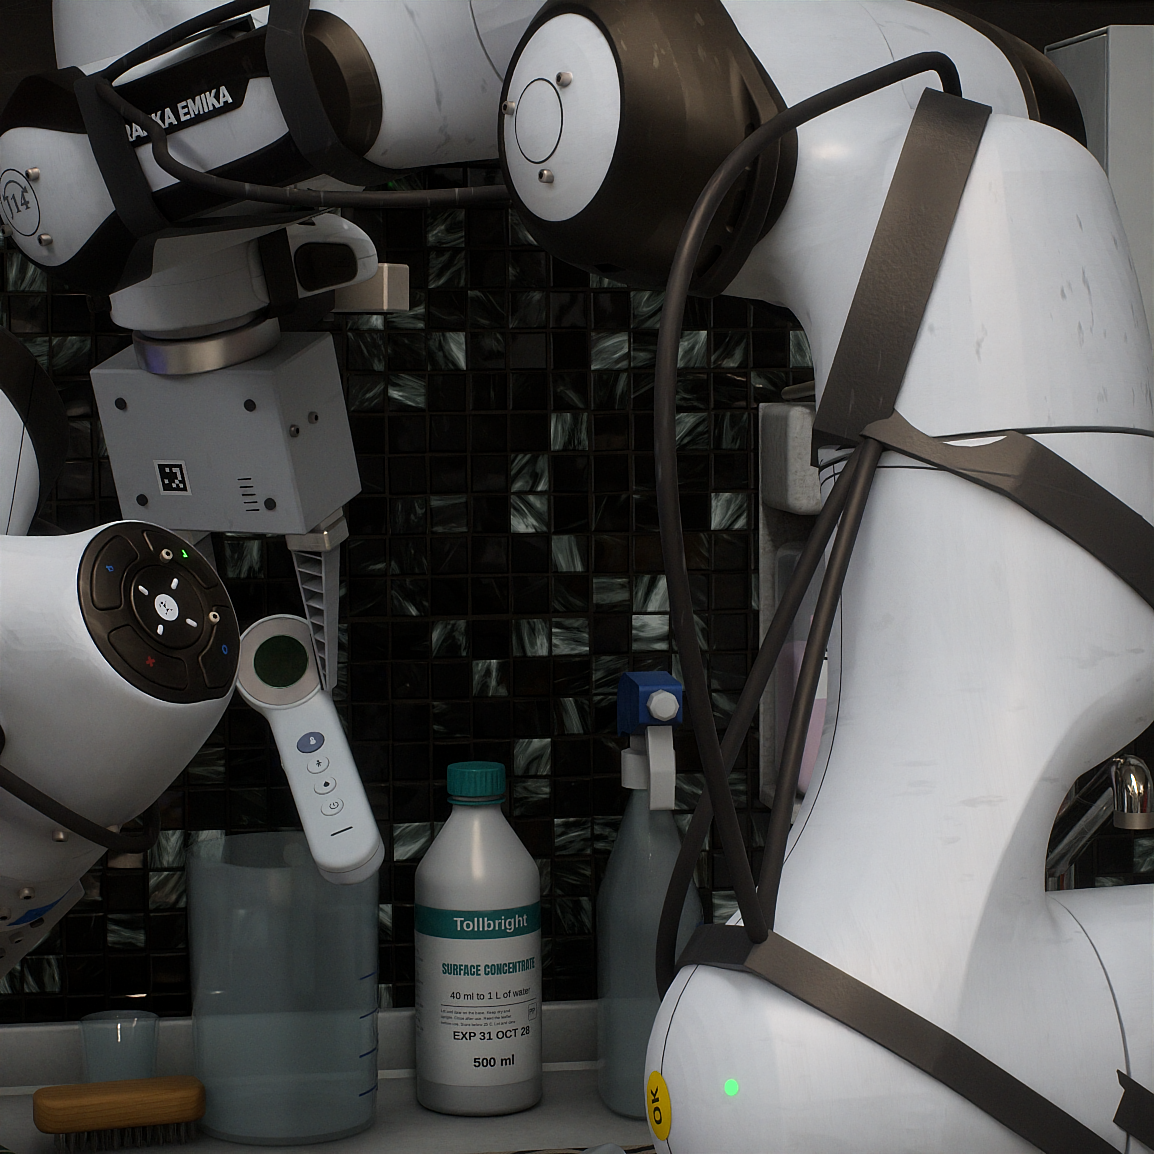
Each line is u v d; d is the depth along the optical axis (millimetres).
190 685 1010
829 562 884
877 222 914
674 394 804
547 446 1799
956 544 886
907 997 854
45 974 1779
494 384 1791
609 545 1809
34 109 1253
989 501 885
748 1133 847
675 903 911
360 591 1789
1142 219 1714
